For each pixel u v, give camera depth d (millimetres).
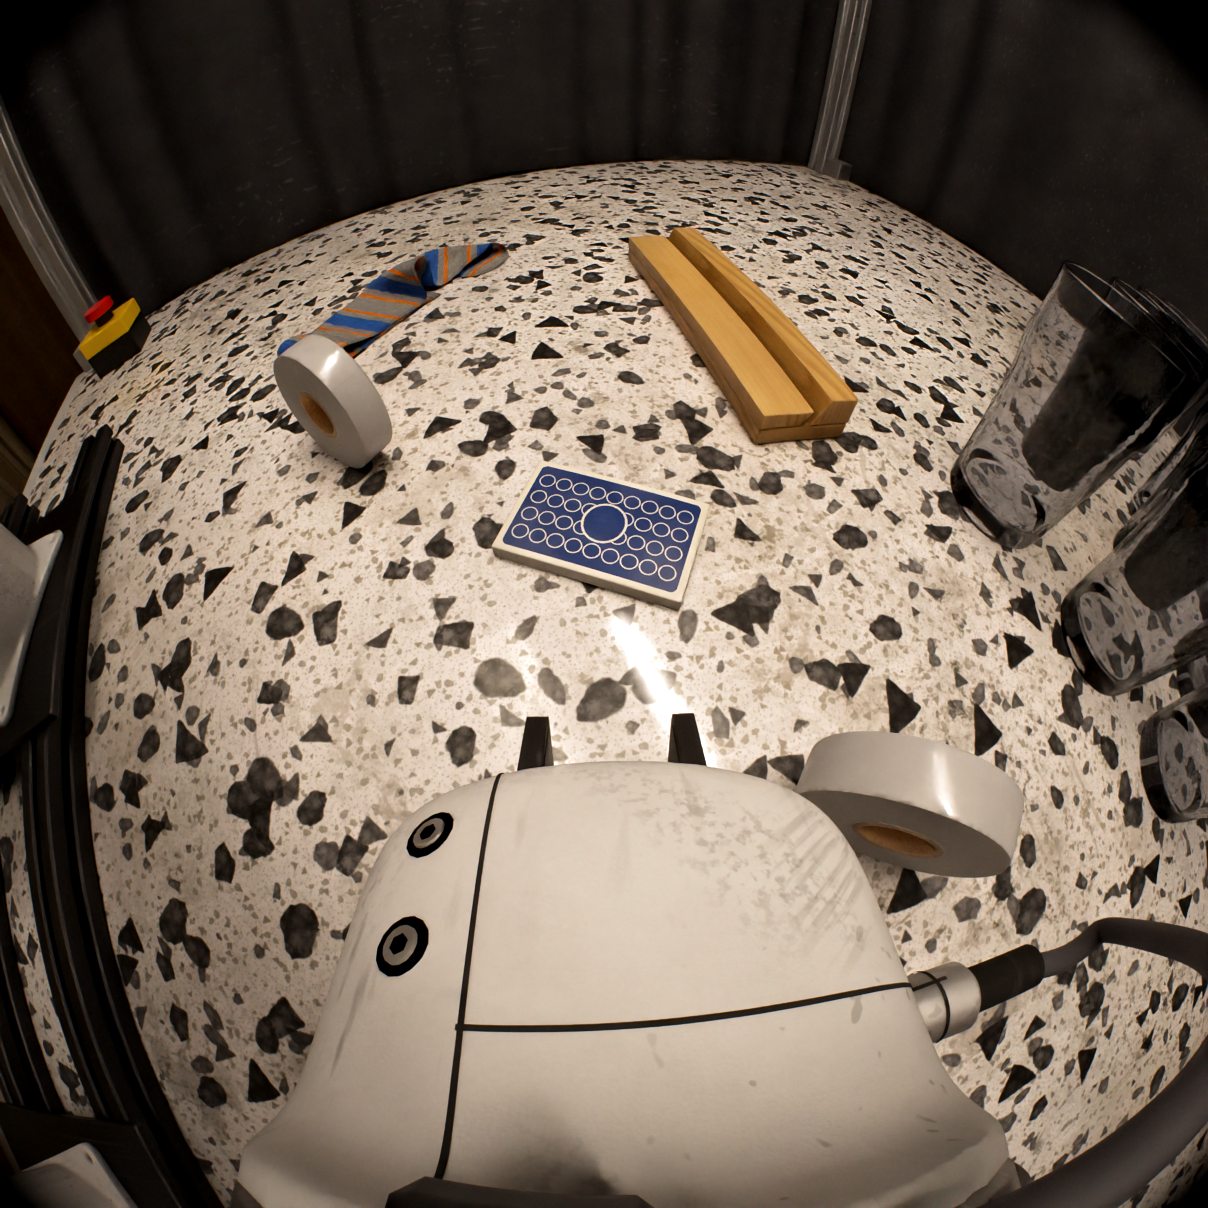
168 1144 78
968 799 100
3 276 571
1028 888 149
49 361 928
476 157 495
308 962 142
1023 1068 109
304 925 148
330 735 183
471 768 179
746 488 241
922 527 234
